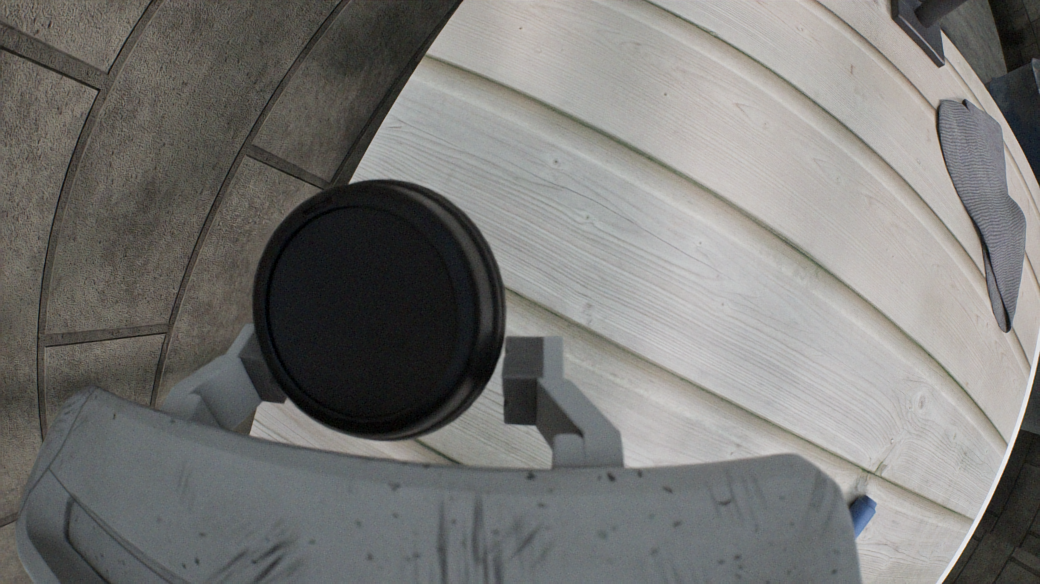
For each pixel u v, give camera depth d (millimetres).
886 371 198
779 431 200
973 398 196
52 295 167
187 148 280
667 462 201
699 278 201
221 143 321
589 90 203
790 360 200
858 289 199
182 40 206
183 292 362
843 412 199
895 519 197
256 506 61
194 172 305
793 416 200
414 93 204
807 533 58
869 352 199
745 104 201
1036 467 427
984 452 194
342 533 60
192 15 198
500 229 203
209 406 98
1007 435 193
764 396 200
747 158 201
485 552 60
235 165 357
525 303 203
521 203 203
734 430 201
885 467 198
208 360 458
